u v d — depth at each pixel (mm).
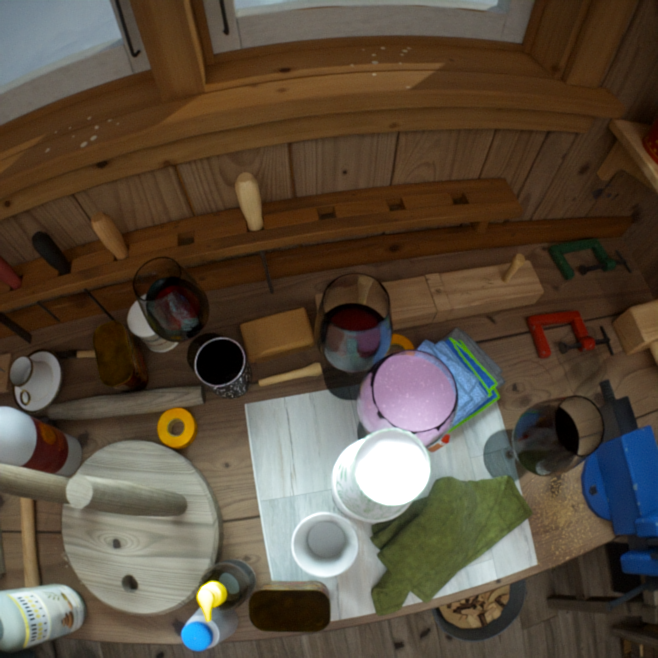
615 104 396
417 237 682
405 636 1189
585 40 335
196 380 647
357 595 515
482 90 382
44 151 358
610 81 406
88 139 358
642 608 696
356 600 512
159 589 481
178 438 594
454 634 985
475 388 601
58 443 527
